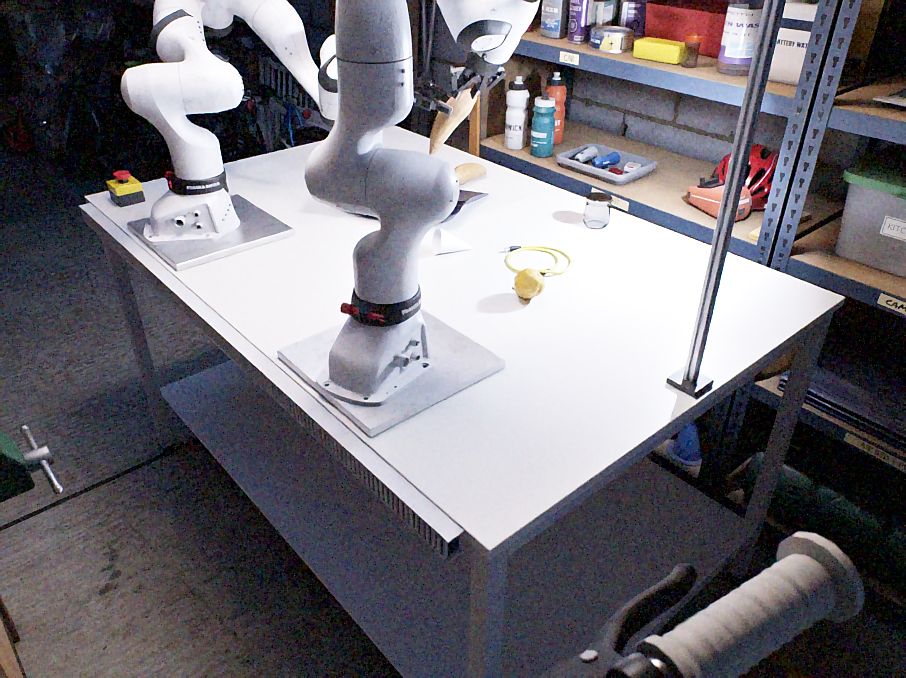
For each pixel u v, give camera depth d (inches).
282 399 50.91
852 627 75.78
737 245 72.98
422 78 121.93
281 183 82.54
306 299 60.48
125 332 122.24
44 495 90.62
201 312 58.81
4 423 102.19
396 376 49.33
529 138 98.94
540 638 64.09
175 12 65.11
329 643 73.65
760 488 73.13
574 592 68.18
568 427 46.88
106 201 77.66
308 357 52.17
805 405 74.08
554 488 42.25
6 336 120.92
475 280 63.51
